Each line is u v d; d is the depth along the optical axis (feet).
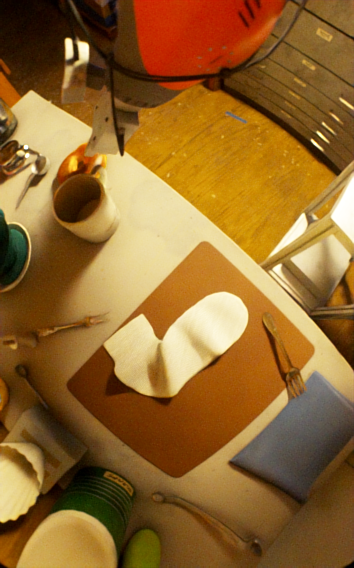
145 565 0.924
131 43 0.528
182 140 4.636
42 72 5.308
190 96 4.815
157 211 1.364
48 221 1.389
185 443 1.192
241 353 1.245
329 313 3.045
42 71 5.315
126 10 0.479
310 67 2.787
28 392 1.264
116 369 1.187
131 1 0.457
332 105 3.014
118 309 1.306
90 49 5.341
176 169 4.551
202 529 1.096
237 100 4.762
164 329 1.277
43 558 0.744
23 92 5.232
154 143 4.653
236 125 4.651
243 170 4.500
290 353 1.232
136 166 1.406
